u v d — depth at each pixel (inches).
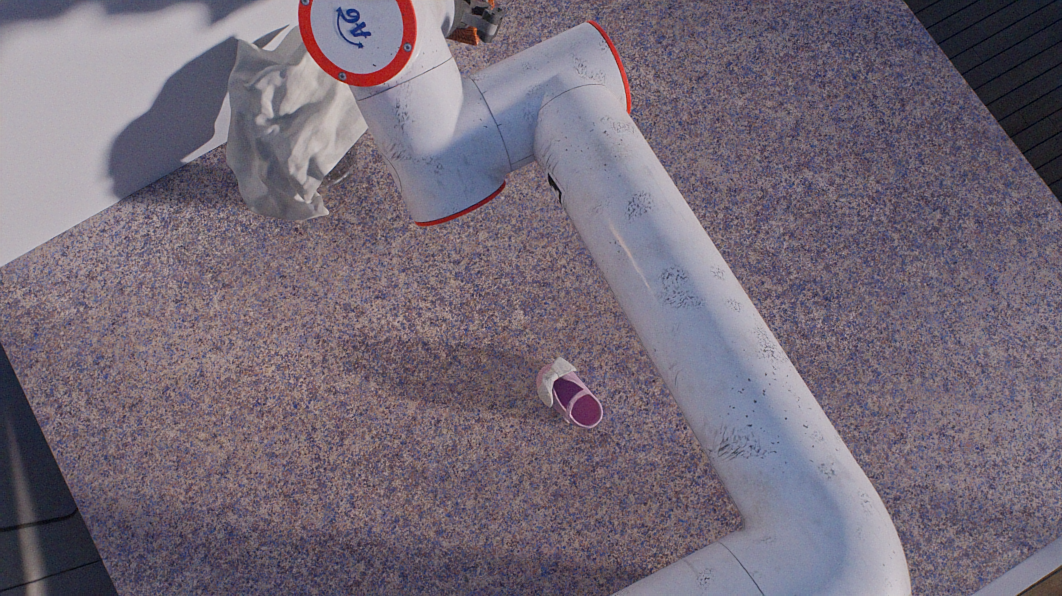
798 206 39.05
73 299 39.06
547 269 38.75
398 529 36.55
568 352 37.94
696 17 41.15
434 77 18.84
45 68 29.08
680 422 37.17
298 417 37.66
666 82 40.50
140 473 37.33
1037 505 36.04
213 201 39.86
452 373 37.88
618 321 38.17
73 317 38.88
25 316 38.95
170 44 31.60
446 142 19.37
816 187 39.22
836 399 37.19
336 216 39.55
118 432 37.73
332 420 37.59
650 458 36.88
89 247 39.56
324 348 38.27
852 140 39.64
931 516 36.07
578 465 36.90
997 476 36.33
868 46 40.60
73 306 38.99
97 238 39.64
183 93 34.91
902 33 40.69
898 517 36.10
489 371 37.85
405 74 18.51
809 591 14.04
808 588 14.08
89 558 51.87
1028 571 35.62
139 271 39.25
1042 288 37.96
